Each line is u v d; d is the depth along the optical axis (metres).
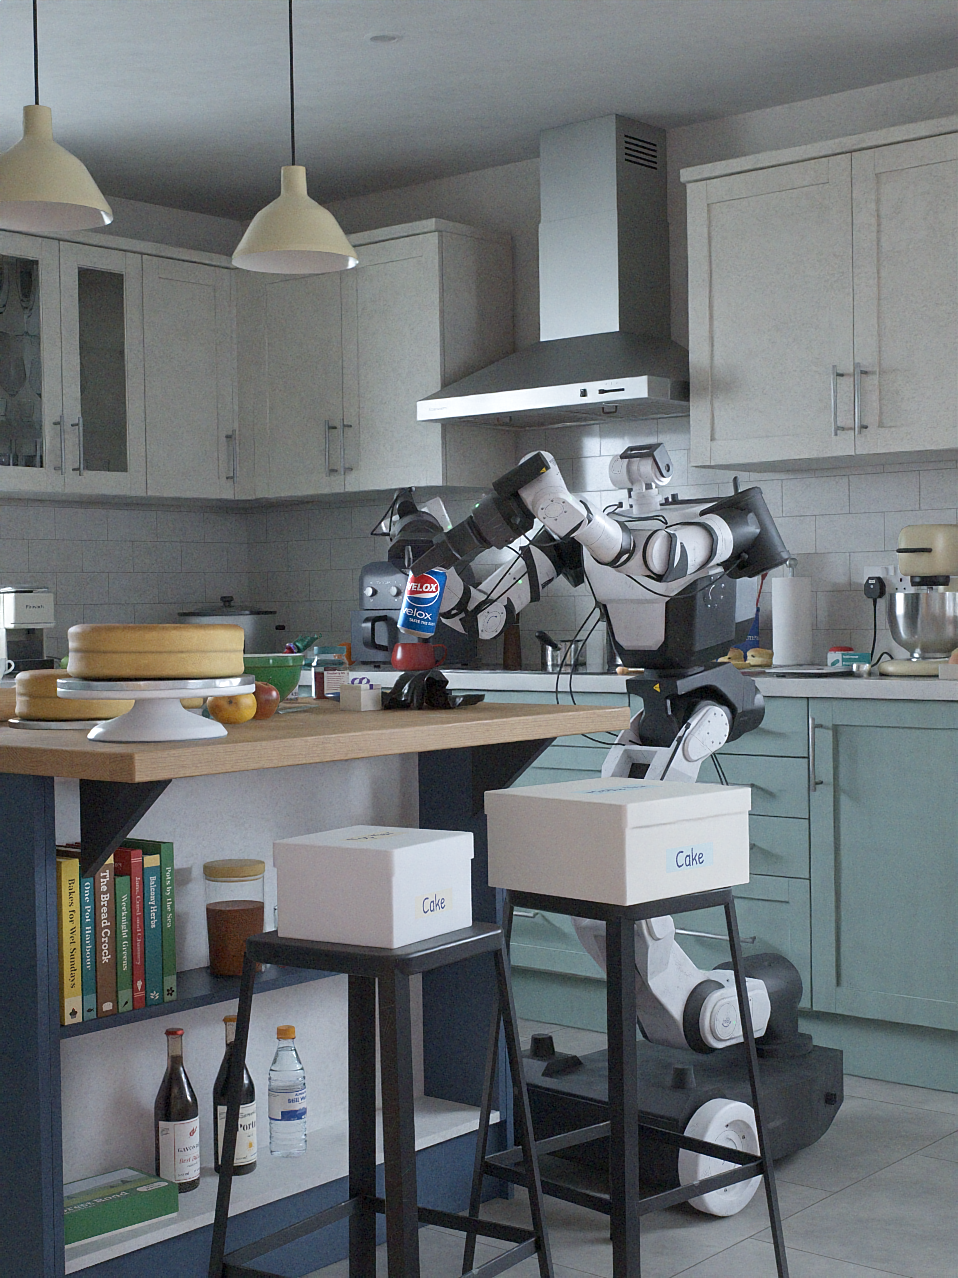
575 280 5.017
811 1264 3.023
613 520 3.153
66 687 2.555
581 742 4.614
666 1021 3.544
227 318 5.730
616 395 4.651
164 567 5.980
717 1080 3.533
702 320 4.643
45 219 3.024
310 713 3.171
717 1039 3.538
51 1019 2.598
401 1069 2.327
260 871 2.972
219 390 5.706
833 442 4.412
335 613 5.993
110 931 2.703
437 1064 3.450
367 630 5.243
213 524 6.140
